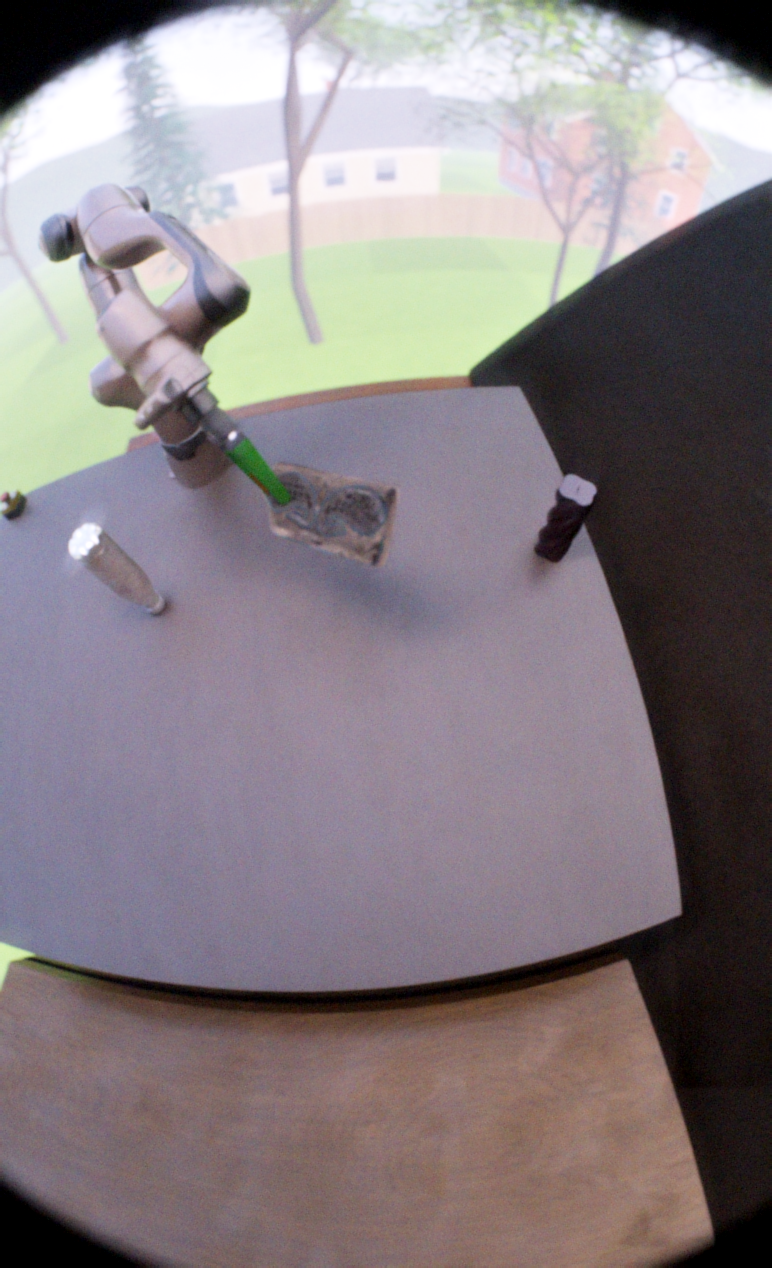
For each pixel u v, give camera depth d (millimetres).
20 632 793
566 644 750
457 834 643
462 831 645
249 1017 690
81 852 623
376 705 720
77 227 319
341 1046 641
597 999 663
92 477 958
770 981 716
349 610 783
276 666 748
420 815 655
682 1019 871
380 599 789
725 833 974
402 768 683
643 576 1302
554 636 756
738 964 814
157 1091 494
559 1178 335
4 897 571
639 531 1325
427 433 943
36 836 628
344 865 629
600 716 702
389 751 693
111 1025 612
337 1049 634
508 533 836
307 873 624
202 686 738
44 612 809
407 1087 556
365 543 517
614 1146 367
